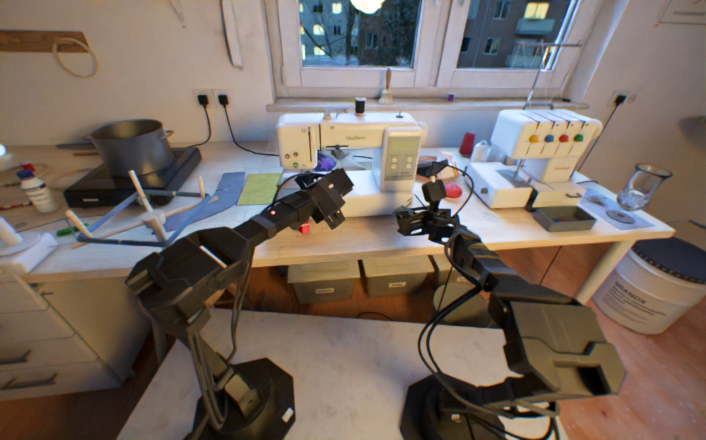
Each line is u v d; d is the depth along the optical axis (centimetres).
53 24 103.4
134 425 57.0
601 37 135.8
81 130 125.0
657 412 111.1
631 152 171.3
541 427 58.8
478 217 89.7
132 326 115.1
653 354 130.7
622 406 112.5
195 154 109.9
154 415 58.5
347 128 74.3
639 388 118.2
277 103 130.3
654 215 189.5
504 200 91.0
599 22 136.4
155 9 104.7
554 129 83.5
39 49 105.8
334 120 74.8
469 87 146.4
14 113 117.9
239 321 76.8
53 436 99.3
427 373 67.0
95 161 114.0
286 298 150.2
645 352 131.4
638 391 117.3
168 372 65.5
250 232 41.0
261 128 134.6
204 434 55.4
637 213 94.3
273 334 74.0
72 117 121.6
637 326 138.1
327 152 128.3
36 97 115.7
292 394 61.7
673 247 133.9
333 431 57.2
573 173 118.0
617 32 130.4
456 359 70.0
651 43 135.3
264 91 125.5
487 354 71.3
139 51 111.3
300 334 74.2
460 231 54.5
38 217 83.0
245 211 88.6
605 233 84.8
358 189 85.5
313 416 59.2
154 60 113.7
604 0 132.9
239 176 106.3
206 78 119.7
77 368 97.1
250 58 117.6
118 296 108.0
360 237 79.9
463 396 46.6
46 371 95.8
